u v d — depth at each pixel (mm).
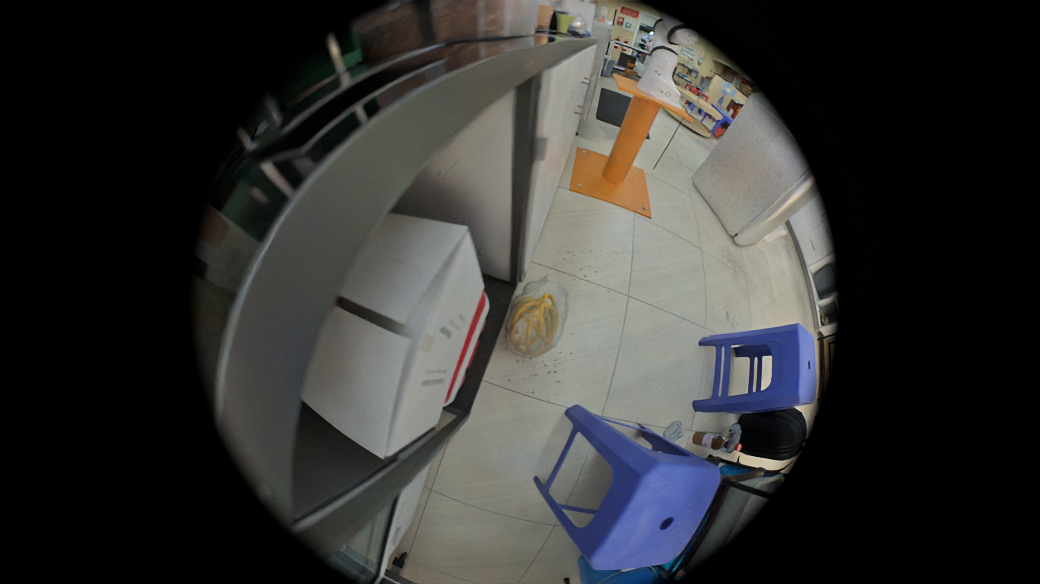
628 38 2615
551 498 432
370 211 59
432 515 524
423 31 70
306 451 195
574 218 954
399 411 213
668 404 680
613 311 808
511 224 471
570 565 430
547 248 894
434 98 58
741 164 671
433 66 68
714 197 995
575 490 579
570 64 224
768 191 563
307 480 142
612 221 959
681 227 983
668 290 845
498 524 525
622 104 1611
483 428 661
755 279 902
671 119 1676
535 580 398
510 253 596
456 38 128
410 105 50
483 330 730
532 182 358
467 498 564
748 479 254
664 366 733
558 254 885
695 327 788
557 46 140
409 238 264
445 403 460
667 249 922
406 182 71
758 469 281
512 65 92
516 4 99
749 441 473
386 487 155
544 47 115
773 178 492
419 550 443
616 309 811
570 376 726
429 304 253
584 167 1080
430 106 59
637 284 850
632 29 2216
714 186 957
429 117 62
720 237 992
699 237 973
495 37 148
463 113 81
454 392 483
